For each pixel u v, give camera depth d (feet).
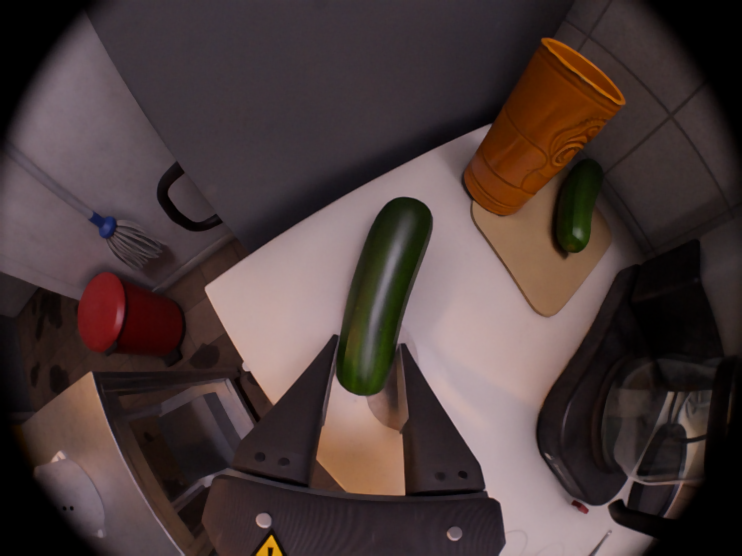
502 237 0.783
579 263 0.795
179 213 0.647
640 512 0.242
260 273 0.686
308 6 0.275
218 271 3.558
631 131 0.671
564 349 0.702
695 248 0.429
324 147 0.641
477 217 0.795
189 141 0.363
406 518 0.216
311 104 0.485
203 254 3.459
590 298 0.773
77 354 2.738
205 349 3.192
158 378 1.498
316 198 0.830
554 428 0.537
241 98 0.367
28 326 2.563
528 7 0.466
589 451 0.489
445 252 0.760
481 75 0.734
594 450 0.478
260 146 0.497
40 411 0.668
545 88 0.391
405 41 0.452
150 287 3.082
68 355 2.681
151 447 2.569
